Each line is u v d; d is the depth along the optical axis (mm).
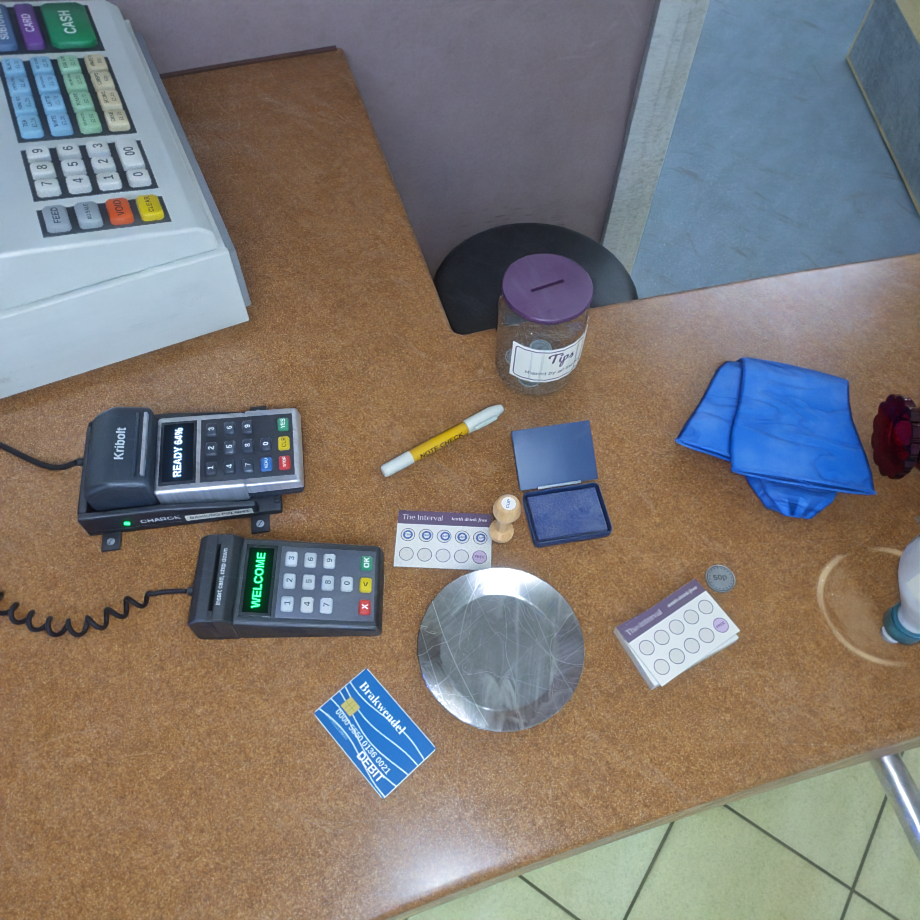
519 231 1298
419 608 671
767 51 2622
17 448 744
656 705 633
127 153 737
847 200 2248
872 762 757
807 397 756
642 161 1383
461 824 584
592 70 1231
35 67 786
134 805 585
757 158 2335
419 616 667
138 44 903
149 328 767
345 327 830
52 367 754
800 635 666
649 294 2041
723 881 1342
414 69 1153
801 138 2388
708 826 1386
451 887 564
